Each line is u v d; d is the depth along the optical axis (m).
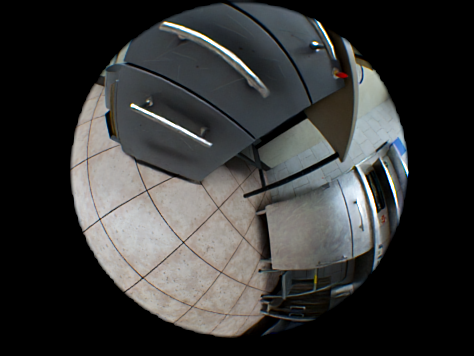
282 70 0.097
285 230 0.523
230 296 0.244
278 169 1.257
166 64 0.063
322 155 0.850
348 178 0.328
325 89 0.105
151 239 0.224
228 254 0.445
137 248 0.151
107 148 0.160
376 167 0.264
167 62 0.060
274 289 0.437
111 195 0.150
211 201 0.559
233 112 0.176
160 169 0.398
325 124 0.354
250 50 0.070
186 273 0.232
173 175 0.446
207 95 0.138
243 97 0.149
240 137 0.236
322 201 0.424
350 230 0.216
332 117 0.247
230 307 0.171
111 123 0.094
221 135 0.226
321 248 0.300
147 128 0.160
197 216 0.449
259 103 0.160
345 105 0.128
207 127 0.201
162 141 0.209
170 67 0.071
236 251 0.492
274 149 1.010
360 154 0.469
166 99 0.122
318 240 0.341
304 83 0.111
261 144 0.850
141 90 0.080
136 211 0.230
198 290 0.194
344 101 0.121
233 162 0.903
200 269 0.289
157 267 0.163
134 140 0.173
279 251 0.476
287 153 1.079
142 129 0.157
